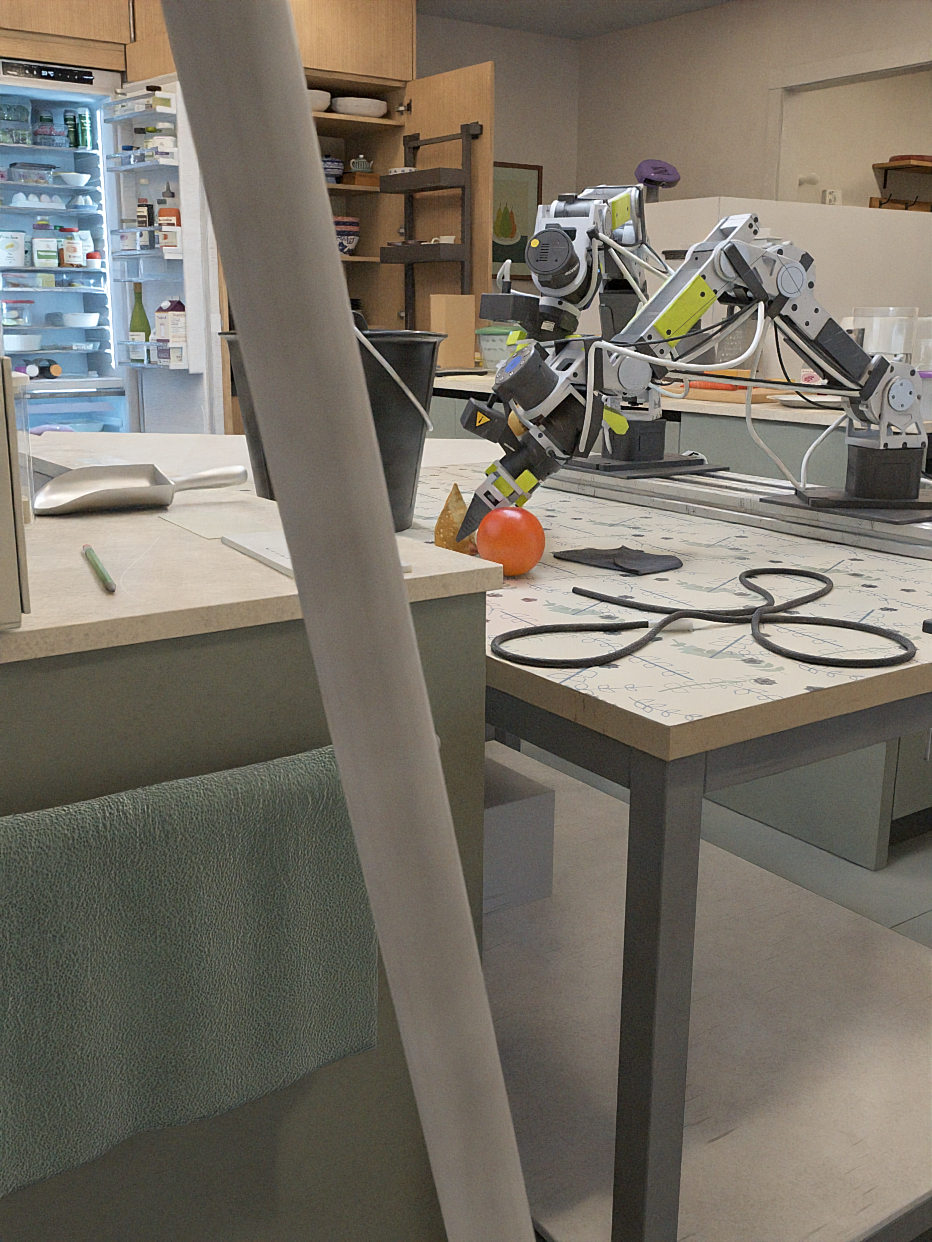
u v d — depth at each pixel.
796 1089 1.456
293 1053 0.894
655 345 1.484
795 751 1.015
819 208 4.494
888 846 2.673
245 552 1.029
